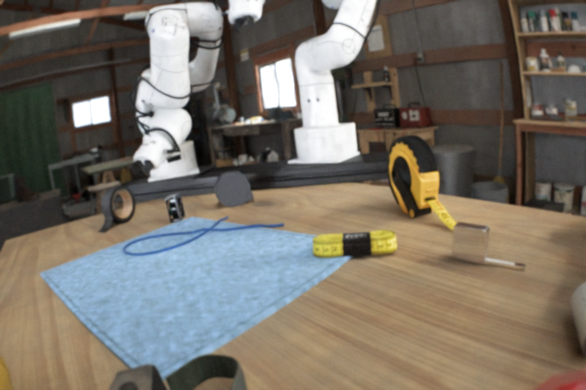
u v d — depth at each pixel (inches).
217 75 274.48
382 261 15.85
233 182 28.17
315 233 20.51
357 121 172.08
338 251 16.44
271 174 33.01
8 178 145.47
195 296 14.20
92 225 27.98
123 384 6.79
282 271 15.77
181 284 15.40
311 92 32.10
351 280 14.52
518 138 93.69
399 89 149.68
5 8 206.01
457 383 7.84
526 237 15.58
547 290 10.78
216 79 277.18
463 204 22.16
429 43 130.95
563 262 12.35
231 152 267.38
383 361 9.37
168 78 27.41
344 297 13.27
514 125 105.97
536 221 17.29
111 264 18.40
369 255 16.67
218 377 9.23
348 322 11.61
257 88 232.08
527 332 8.96
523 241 15.22
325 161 32.22
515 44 96.98
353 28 27.93
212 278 15.76
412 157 20.30
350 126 33.88
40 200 85.73
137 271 17.20
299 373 9.39
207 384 9.16
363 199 26.27
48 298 14.79
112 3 242.97
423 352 9.41
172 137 28.91
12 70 228.38
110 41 278.82
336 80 156.84
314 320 12.00
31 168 178.80
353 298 13.10
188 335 11.43
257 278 15.35
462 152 108.17
